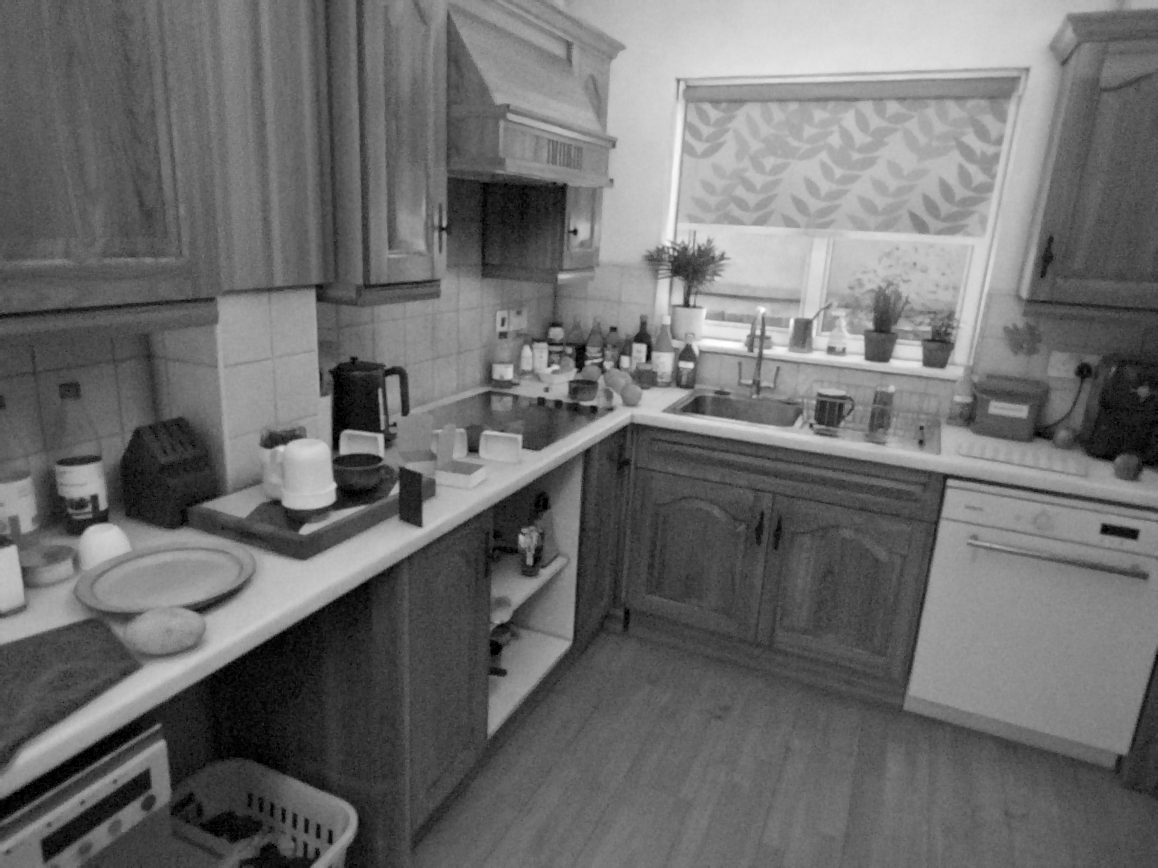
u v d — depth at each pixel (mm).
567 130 2156
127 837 1037
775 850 1972
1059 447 2471
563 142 2175
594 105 2665
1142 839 2083
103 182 1159
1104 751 2351
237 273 1523
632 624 2936
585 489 2450
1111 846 2053
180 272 1297
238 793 1884
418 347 2492
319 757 1806
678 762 2273
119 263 1199
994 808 2162
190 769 1915
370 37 1619
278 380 1695
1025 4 2442
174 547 1375
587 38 2507
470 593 1844
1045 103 2476
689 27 2877
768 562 2580
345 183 1704
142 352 1611
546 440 2233
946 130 2689
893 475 2348
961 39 2532
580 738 2354
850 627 2513
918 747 2400
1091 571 2181
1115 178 2180
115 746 1006
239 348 1584
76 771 960
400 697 1650
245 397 1618
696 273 3079
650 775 2213
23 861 902
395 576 1578
